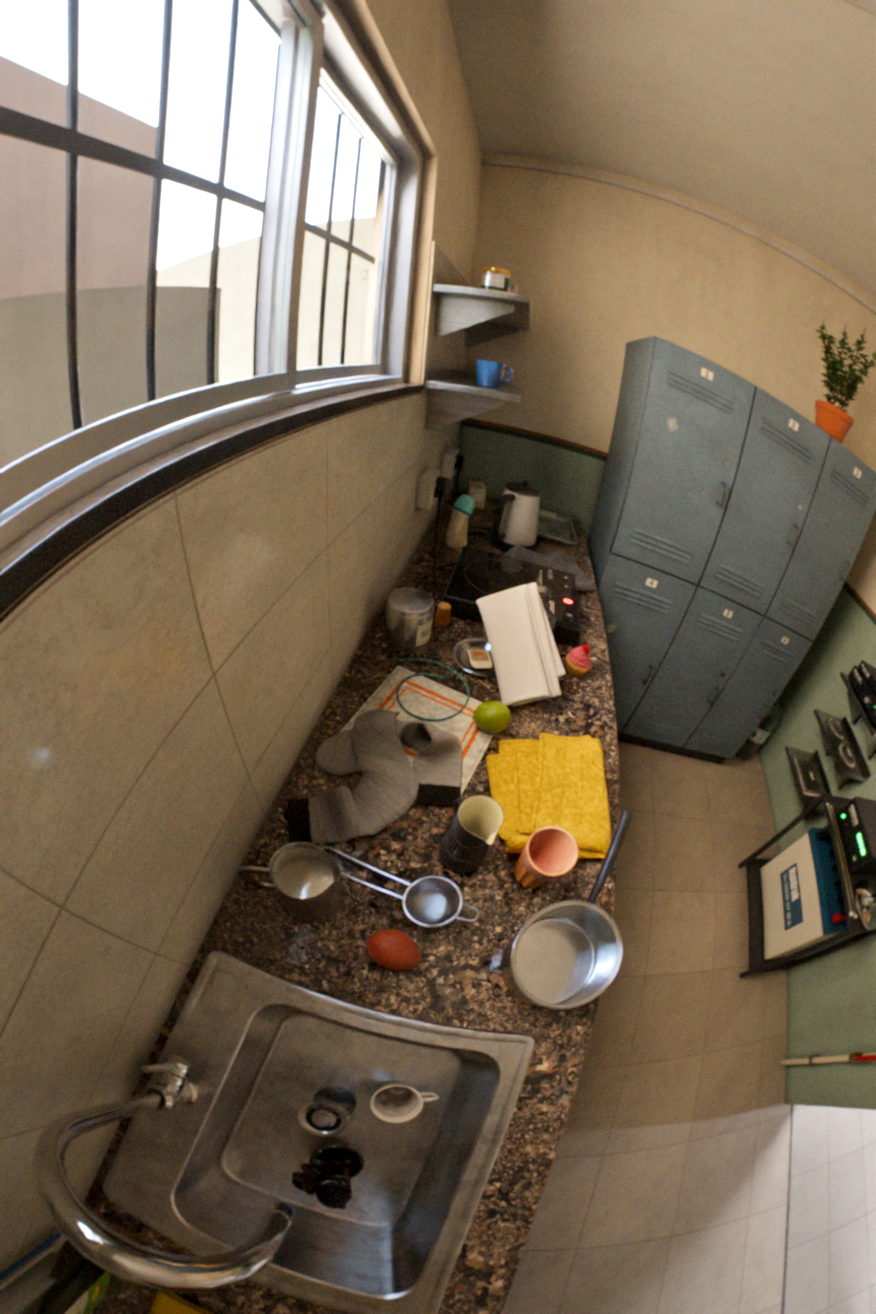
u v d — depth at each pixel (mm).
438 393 950
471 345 1230
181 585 333
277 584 514
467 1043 375
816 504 788
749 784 1661
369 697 851
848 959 499
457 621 1052
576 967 456
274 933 495
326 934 505
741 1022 705
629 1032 842
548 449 1524
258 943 479
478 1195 164
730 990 845
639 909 1249
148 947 331
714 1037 702
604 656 995
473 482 1677
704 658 1414
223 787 487
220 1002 392
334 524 636
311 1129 321
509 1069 335
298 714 694
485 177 655
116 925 279
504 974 447
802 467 744
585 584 1215
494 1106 287
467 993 441
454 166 445
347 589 781
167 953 369
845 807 746
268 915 516
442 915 531
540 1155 208
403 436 849
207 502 331
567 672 941
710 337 850
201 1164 189
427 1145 306
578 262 863
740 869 1290
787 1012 636
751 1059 548
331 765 718
